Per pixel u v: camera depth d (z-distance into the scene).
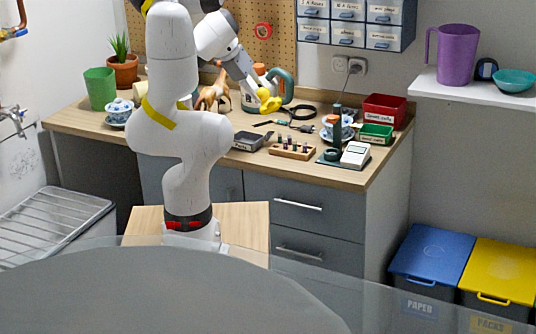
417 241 2.458
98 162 2.830
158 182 2.408
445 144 2.420
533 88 2.097
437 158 2.458
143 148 1.615
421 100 2.385
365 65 2.393
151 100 1.564
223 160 2.214
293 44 2.484
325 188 2.100
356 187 2.033
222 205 1.986
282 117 2.451
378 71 2.408
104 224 2.447
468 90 2.106
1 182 2.425
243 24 2.539
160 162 2.361
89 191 2.813
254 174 2.200
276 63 2.551
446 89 2.120
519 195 2.383
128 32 2.795
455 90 2.110
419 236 2.484
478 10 2.163
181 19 1.490
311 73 2.530
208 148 1.583
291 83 2.401
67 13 2.579
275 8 2.451
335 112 2.121
